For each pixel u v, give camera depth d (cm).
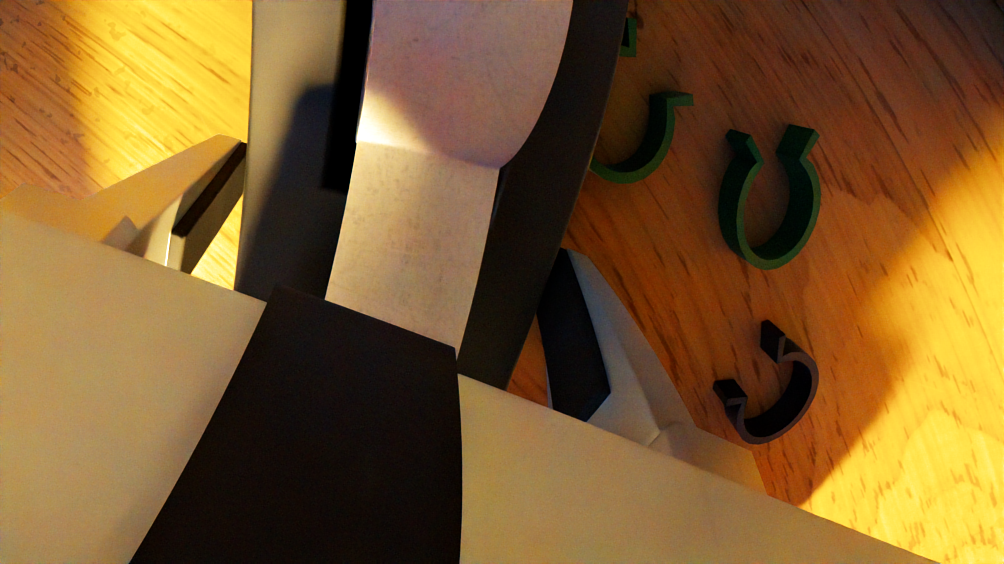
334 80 6.3
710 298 5.4
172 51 11.0
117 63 11.8
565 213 5.1
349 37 8.4
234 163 7.6
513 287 5.8
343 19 5.8
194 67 10.9
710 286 5.3
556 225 5.2
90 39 12.0
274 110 7.0
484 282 6.1
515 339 5.8
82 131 13.0
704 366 5.6
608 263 7.0
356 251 5.8
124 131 12.4
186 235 6.1
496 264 5.9
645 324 6.6
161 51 11.1
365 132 5.4
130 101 12.0
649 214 6.1
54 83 12.9
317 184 7.1
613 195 6.6
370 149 5.6
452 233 5.2
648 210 6.1
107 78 12.1
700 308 5.6
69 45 12.3
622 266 6.8
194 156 7.3
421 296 5.4
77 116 12.9
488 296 6.0
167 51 11.1
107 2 11.4
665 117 5.0
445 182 5.2
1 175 14.9
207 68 10.7
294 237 7.5
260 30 6.4
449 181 5.2
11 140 14.3
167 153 12.0
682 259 5.8
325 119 6.6
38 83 13.2
